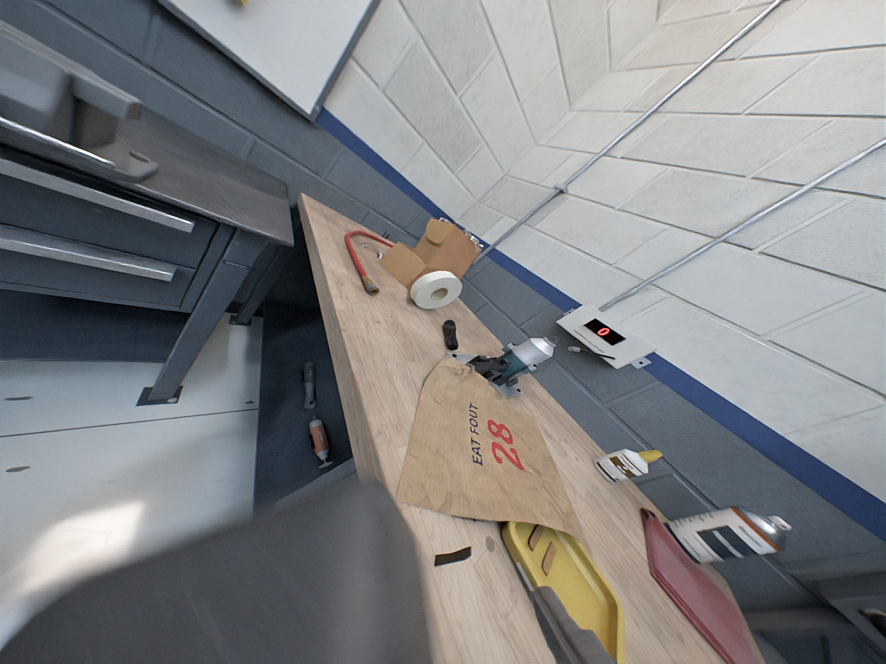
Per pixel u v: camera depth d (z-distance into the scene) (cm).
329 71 63.2
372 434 22.8
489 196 115.0
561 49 80.8
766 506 43.4
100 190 31.2
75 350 58.3
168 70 54.9
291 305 128.0
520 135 99.8
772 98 60.0
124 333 67.5
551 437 47.2
